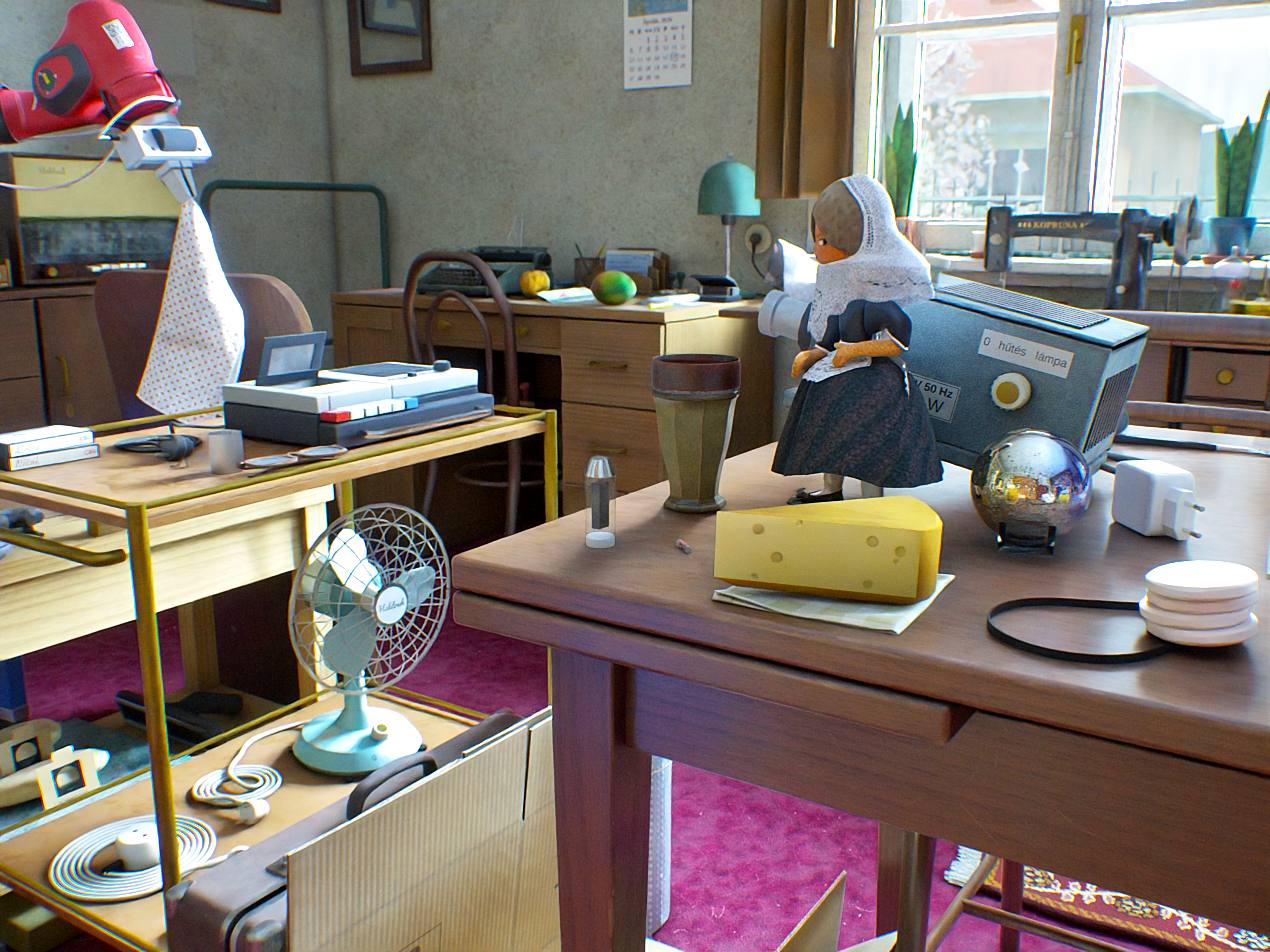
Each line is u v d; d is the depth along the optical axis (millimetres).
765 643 661
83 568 1592
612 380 2889
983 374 911
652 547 805
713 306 2969
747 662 671
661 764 1580
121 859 1406
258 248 3936
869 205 833
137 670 2563
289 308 1835
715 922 1657
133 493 1213
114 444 1441
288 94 3961
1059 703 574
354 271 4193
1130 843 632
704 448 884
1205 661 602
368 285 4168
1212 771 602
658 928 1642
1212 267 2598
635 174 3480
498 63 3678
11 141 1785
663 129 3400
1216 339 1333
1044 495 764
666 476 2886
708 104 3306
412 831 1132
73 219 2986
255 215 3909
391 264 4088
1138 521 843
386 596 1601
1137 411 1380
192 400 1709
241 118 3816
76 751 1780
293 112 3988
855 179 844
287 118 3970
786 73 2870
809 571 683
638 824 846
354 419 1446
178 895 1119
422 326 3234
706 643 683
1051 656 606
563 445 3011
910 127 2931
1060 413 884
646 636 709
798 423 856
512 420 1563
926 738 617
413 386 1555
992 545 813
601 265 3454
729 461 1088
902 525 666
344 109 4074
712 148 3325
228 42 3739
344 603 1558
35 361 2851
